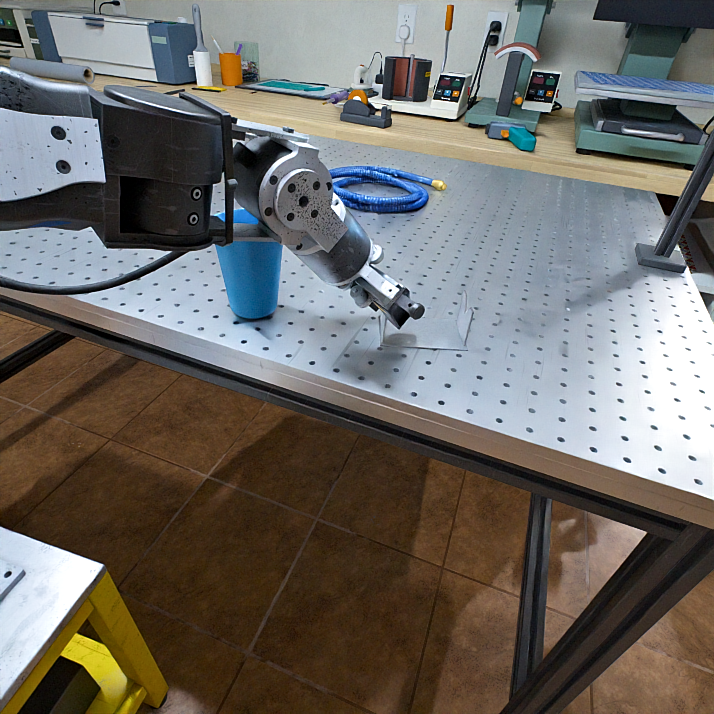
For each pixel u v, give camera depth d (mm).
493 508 1245
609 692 918
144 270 330
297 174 292
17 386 1498
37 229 627
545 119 1532
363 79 1616
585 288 594
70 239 610
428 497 1259
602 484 369
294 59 1832
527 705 646
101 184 238
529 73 1420
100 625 629
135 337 496
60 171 209
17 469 1245
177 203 261
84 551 1077
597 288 596
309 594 1032
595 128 1112
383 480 1295
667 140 1069
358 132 1220
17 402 1443
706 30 1373
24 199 206
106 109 217
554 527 1210
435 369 439
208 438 1375
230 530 1143
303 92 1594
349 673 915
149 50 1529
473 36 1583
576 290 588
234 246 422
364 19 1670
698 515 351
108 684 751
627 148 1099
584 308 552
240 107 1352
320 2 1690
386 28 1661
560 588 1081
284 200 297
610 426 392
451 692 901
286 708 863
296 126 1270
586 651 521
